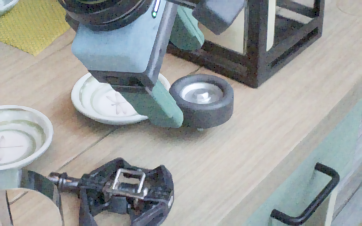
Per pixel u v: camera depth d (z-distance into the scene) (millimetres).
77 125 678
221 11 428
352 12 819
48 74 759
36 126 659
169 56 767
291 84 703
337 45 758
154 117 575
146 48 489
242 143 632
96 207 556
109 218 570
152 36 495
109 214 574
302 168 762
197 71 738
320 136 666
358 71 712
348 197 1579
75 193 599
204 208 568
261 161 609
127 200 566
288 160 622
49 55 796
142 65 487
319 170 789
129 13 472
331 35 777
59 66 770
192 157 623
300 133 636
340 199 1577
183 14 562
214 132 650
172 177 600
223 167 608
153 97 528
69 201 591
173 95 626
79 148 649
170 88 636
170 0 451
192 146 636
